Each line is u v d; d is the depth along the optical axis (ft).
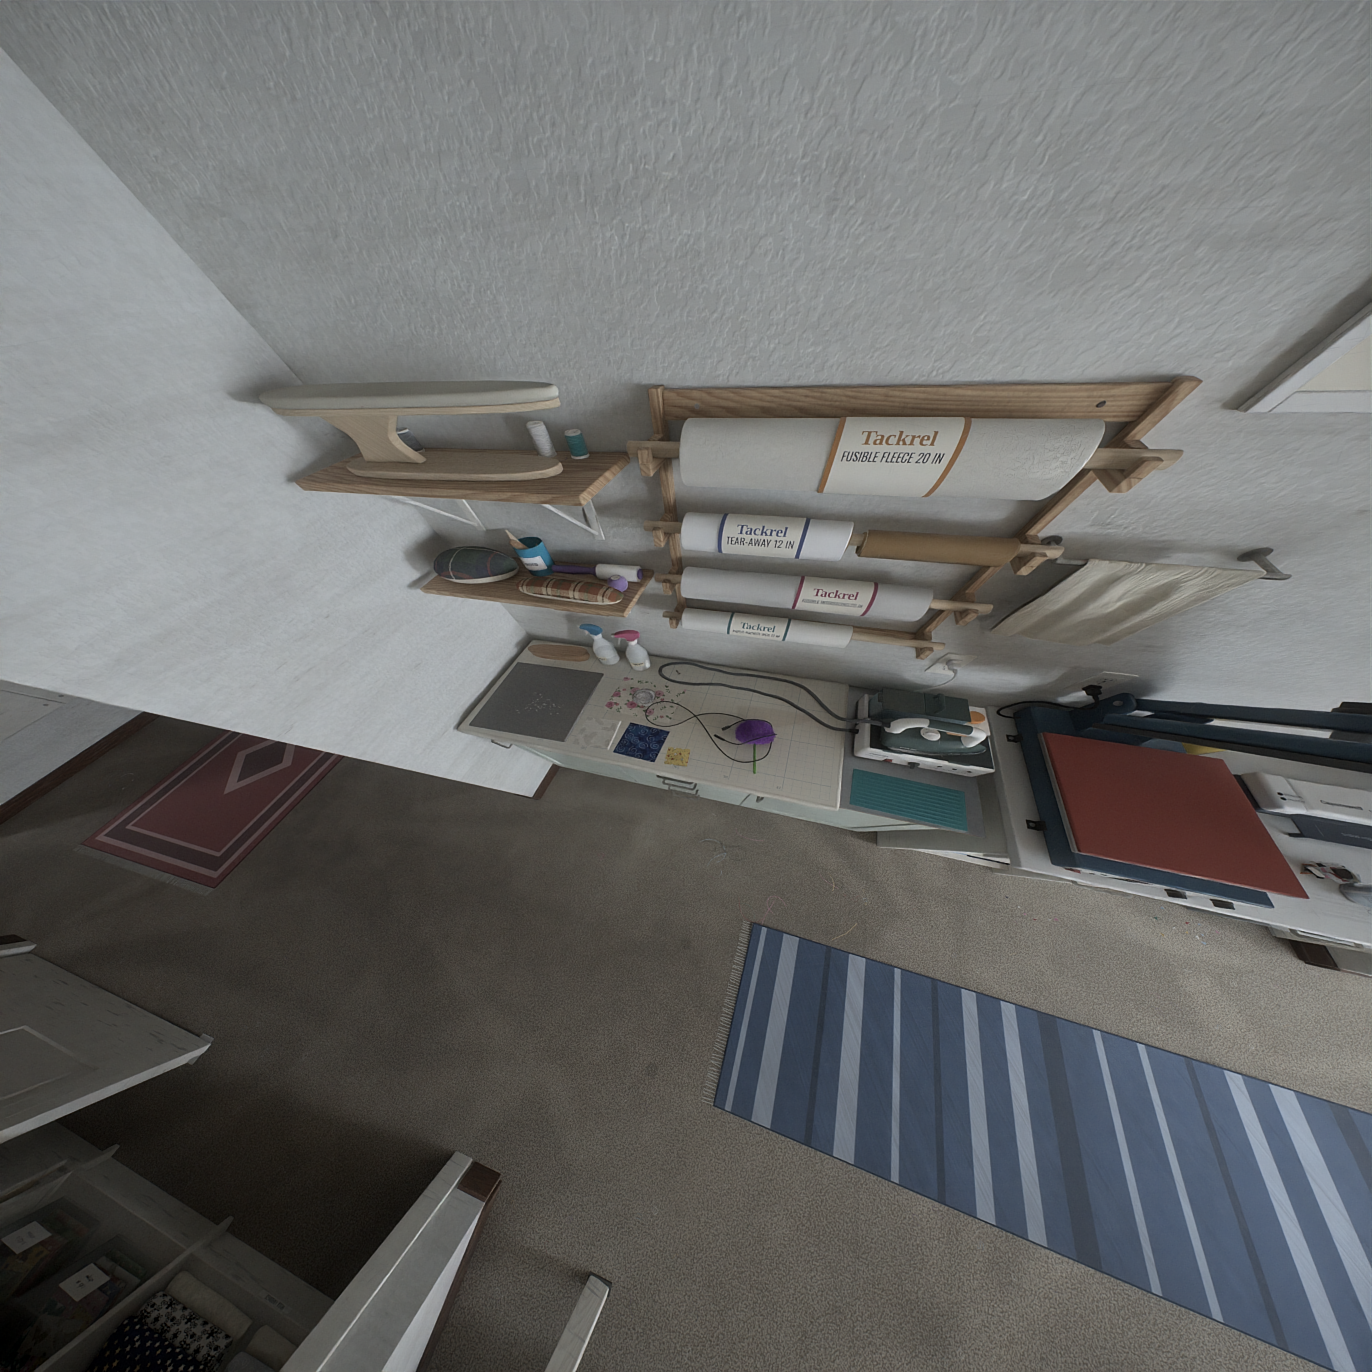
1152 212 0.977
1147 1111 3.517
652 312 1.399
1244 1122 3.439
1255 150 0.873
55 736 6.556
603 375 1.640
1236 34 0.768
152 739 7.265
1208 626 2.161
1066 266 1.088
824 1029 4.018
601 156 1.092
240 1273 3.177
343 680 2.631
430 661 3.281
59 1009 4.214
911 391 1.410
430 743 3.535
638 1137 3.623
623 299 1.383
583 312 1.446
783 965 4.391
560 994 4.362
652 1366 2.879
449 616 3.342
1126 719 2.354
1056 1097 3.607
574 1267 3.182
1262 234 0.971
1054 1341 2.841
